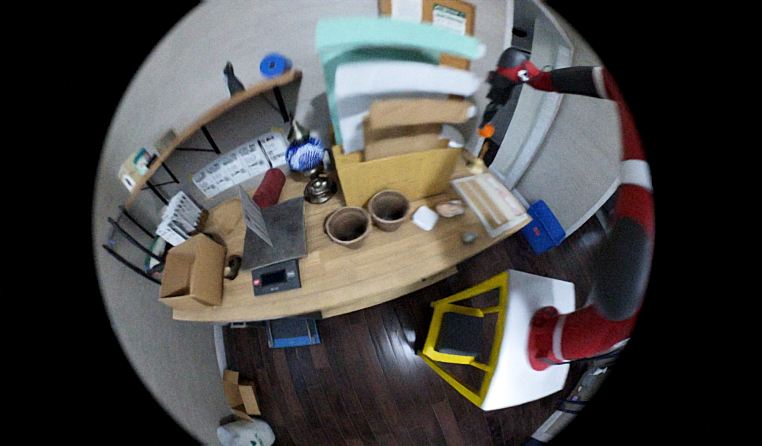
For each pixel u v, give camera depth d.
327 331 1.041
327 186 0.572
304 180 0.658
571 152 0.690
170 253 0.324
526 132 1.171
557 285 0.281
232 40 0.147
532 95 0.830
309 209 0.559
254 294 0.368
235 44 0.167
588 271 0.870
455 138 0.631
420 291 1.191
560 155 0.843
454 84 0.238
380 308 1.137
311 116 0.531
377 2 0.189
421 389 0.733
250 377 0.717
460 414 0.521
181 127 0.266
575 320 0.119
